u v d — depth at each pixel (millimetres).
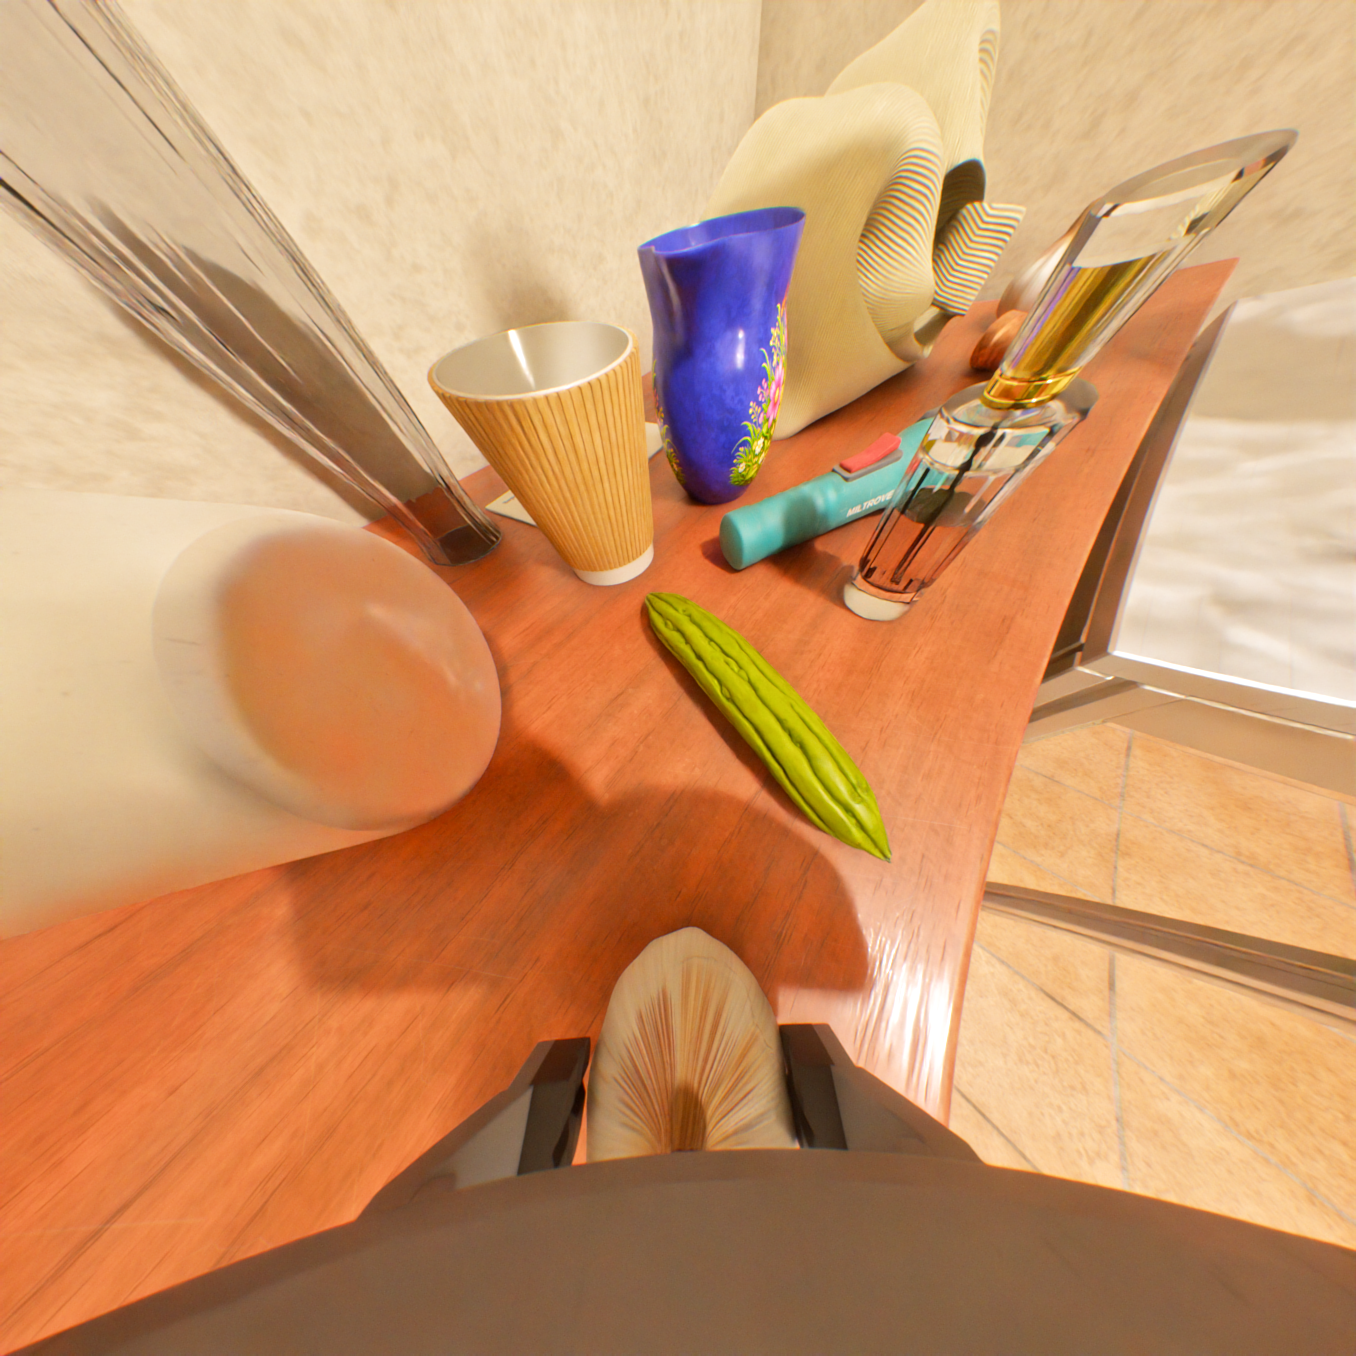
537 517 183
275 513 72
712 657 142
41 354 211
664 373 199
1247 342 304
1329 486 219
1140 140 349
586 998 115
